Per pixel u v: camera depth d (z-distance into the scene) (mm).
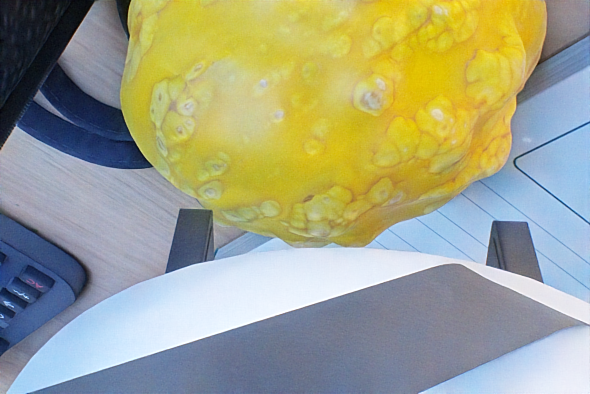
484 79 171
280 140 165
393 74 165
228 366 73
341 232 177
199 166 171
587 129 222
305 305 93
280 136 165
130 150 299
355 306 87
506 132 186
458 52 170
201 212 133
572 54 216
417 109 168
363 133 167
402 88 167
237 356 75
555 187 240
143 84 174
